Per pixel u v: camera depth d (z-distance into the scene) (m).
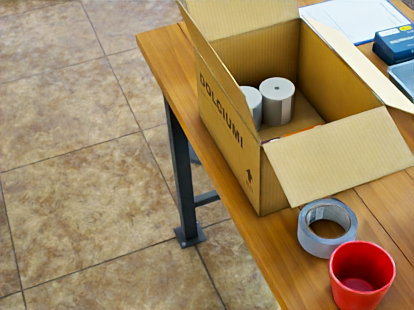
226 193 1.273
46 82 3.006
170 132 1.901
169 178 2.508
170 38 1.684
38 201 2.454
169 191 2.461
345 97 1.275
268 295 2.097
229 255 2.223
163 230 2.319
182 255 2.233
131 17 3.387
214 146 1.374
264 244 1.176
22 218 2.395
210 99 1.308
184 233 2.251
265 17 1.338
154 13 3.404
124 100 2.878
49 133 2.739
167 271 2.187
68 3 3.524
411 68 1.494
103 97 2.901
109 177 2.529
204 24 1.300
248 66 1.401
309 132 1.098
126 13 3.418
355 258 1.075
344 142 1.096
